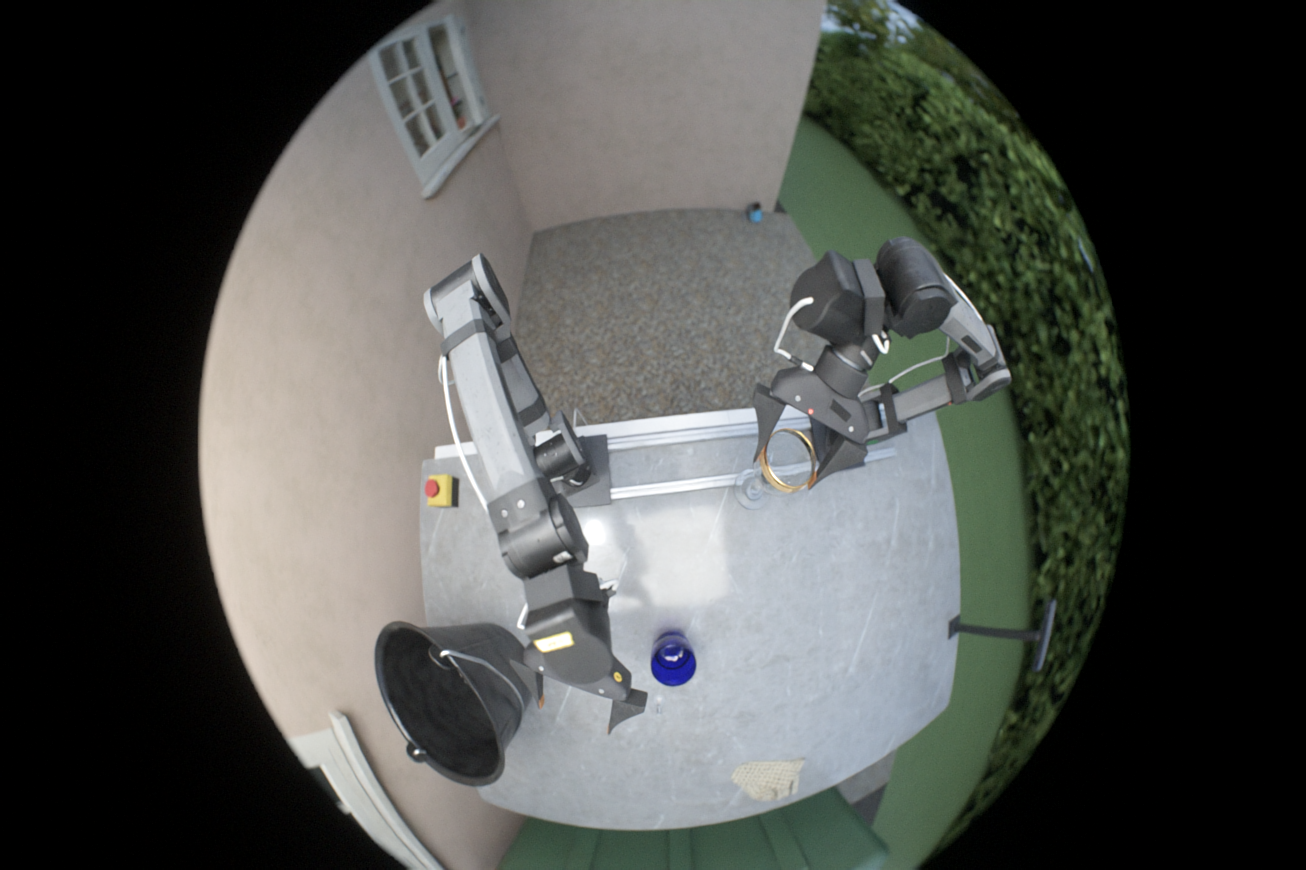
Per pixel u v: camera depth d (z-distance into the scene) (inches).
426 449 32.22
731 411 26.07
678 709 18.99
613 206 75.22
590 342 64.38
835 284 7.60
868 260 7.53
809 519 23.38
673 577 22.22
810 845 9.00
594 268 71.05
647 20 20.83
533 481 9.41
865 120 84.18
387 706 8.84
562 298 68.23
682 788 16.16
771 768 16.44
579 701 19.00
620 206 75.67
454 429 9.08
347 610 13.27
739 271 71.05
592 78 35.01
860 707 17.85
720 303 67.66
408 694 11.28
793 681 19.41
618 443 24.41
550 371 62.44
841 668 19.42
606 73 34.37
